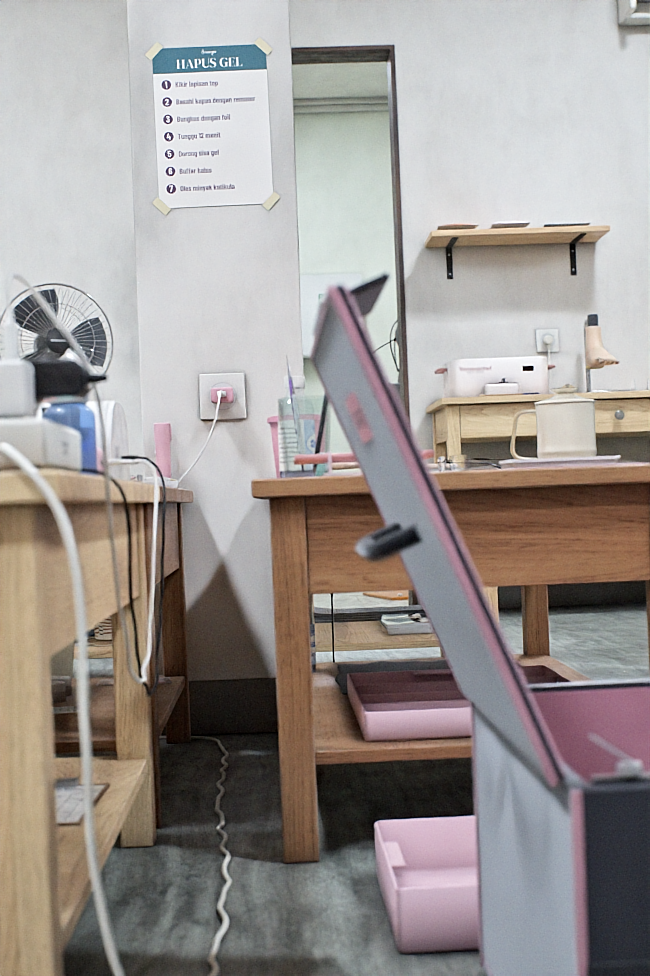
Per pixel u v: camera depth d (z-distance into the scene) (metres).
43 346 4.672
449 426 4.995
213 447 2.728
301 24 5.478
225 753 2.489
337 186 8.635
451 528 0.877
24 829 1.024
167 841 1.870
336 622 3.675
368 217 8.639
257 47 2.736
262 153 2.735
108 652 3.072
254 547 2.729
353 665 2.602
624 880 0.864
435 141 5.489
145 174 2.729
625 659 3.669
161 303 2.728
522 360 5.175
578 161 5.505
